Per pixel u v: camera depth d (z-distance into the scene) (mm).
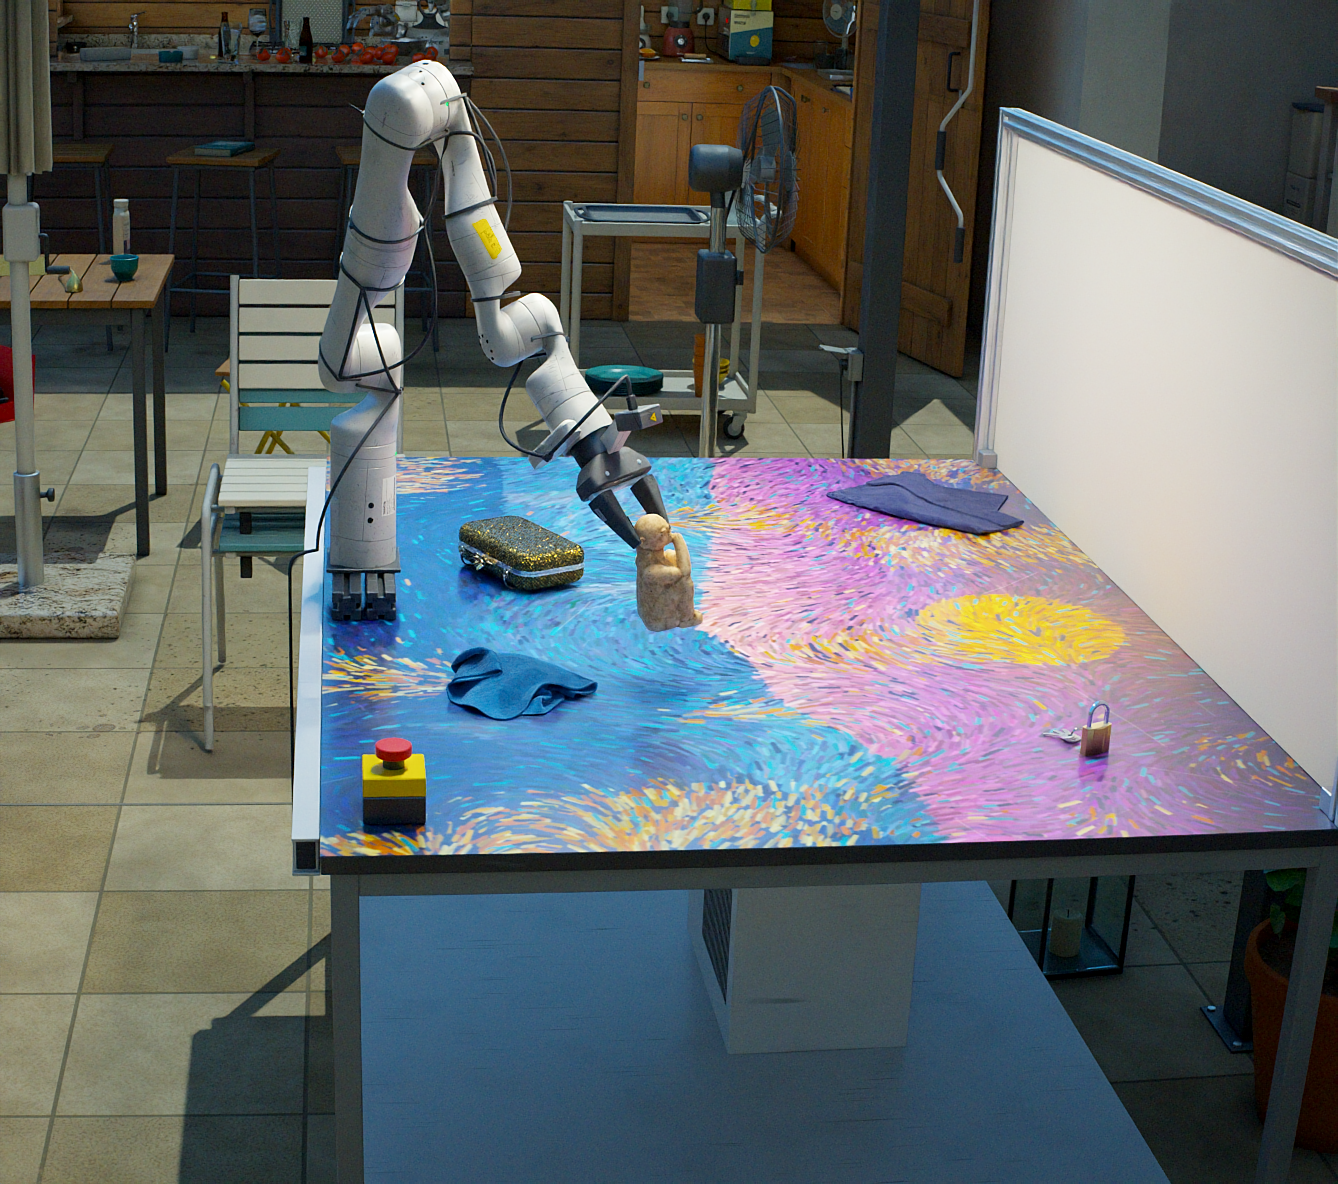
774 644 2982
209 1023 3681
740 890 3150
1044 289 3627
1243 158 12768
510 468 3758
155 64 8494
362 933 3540
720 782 2532
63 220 8897
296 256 9087
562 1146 2977
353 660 2850
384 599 2992
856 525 3530
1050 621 3124
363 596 3092
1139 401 3194
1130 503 3236
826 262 10155
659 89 10970
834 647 2981
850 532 3492
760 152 11143
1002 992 3447
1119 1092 3601
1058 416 3563
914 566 3339
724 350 8893
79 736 4829
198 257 9029
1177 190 2969
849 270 9296
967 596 3214
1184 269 3011
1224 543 2883
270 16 11076
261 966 3883
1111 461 3316
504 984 3404
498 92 8996
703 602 3135
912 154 8737
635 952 3526
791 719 2726
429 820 2396
